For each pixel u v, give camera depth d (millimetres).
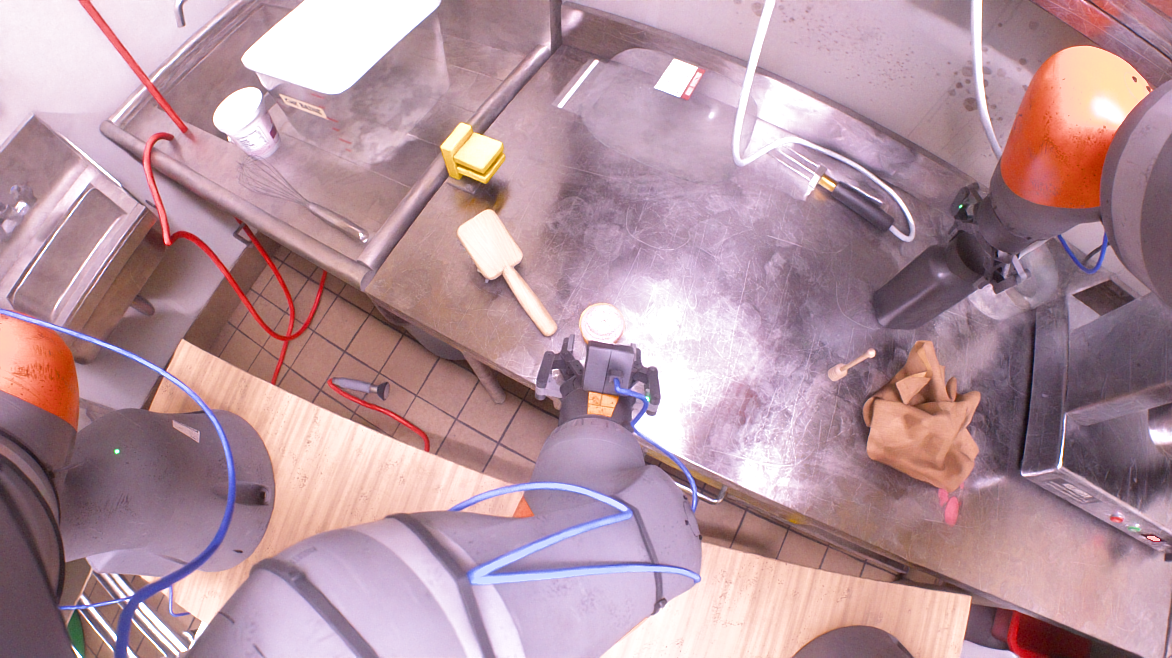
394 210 763
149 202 1118
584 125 843
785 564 571
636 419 442
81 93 806
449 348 1467
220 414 597
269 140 844
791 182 808
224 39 1064
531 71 900
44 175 783
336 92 661
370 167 853
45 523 154
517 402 1563
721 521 1428
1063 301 634
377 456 617
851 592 553
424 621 161
